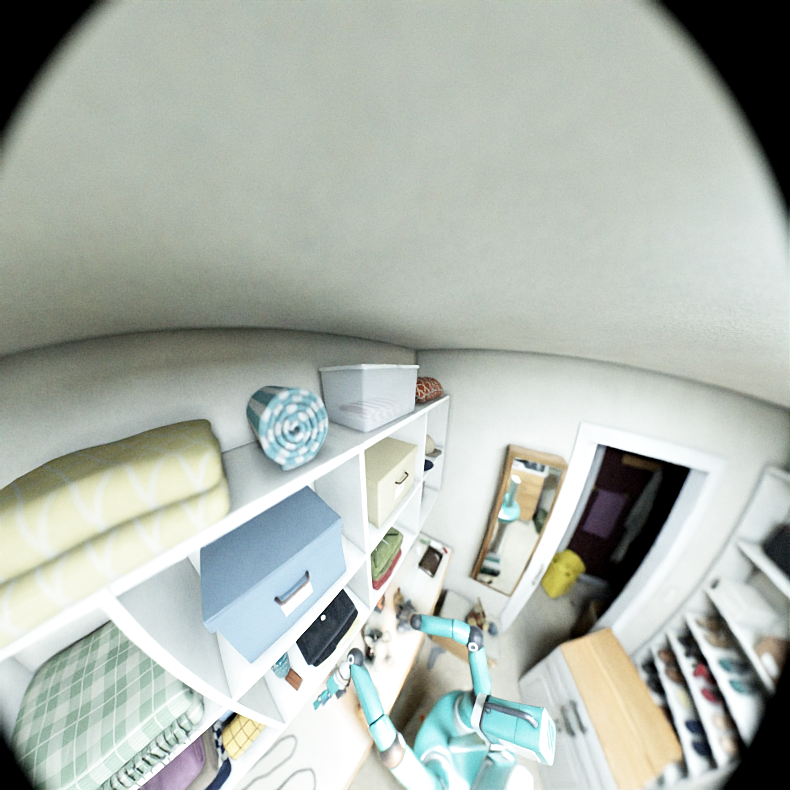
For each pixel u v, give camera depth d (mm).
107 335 138
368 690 395
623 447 553
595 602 913
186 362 288
